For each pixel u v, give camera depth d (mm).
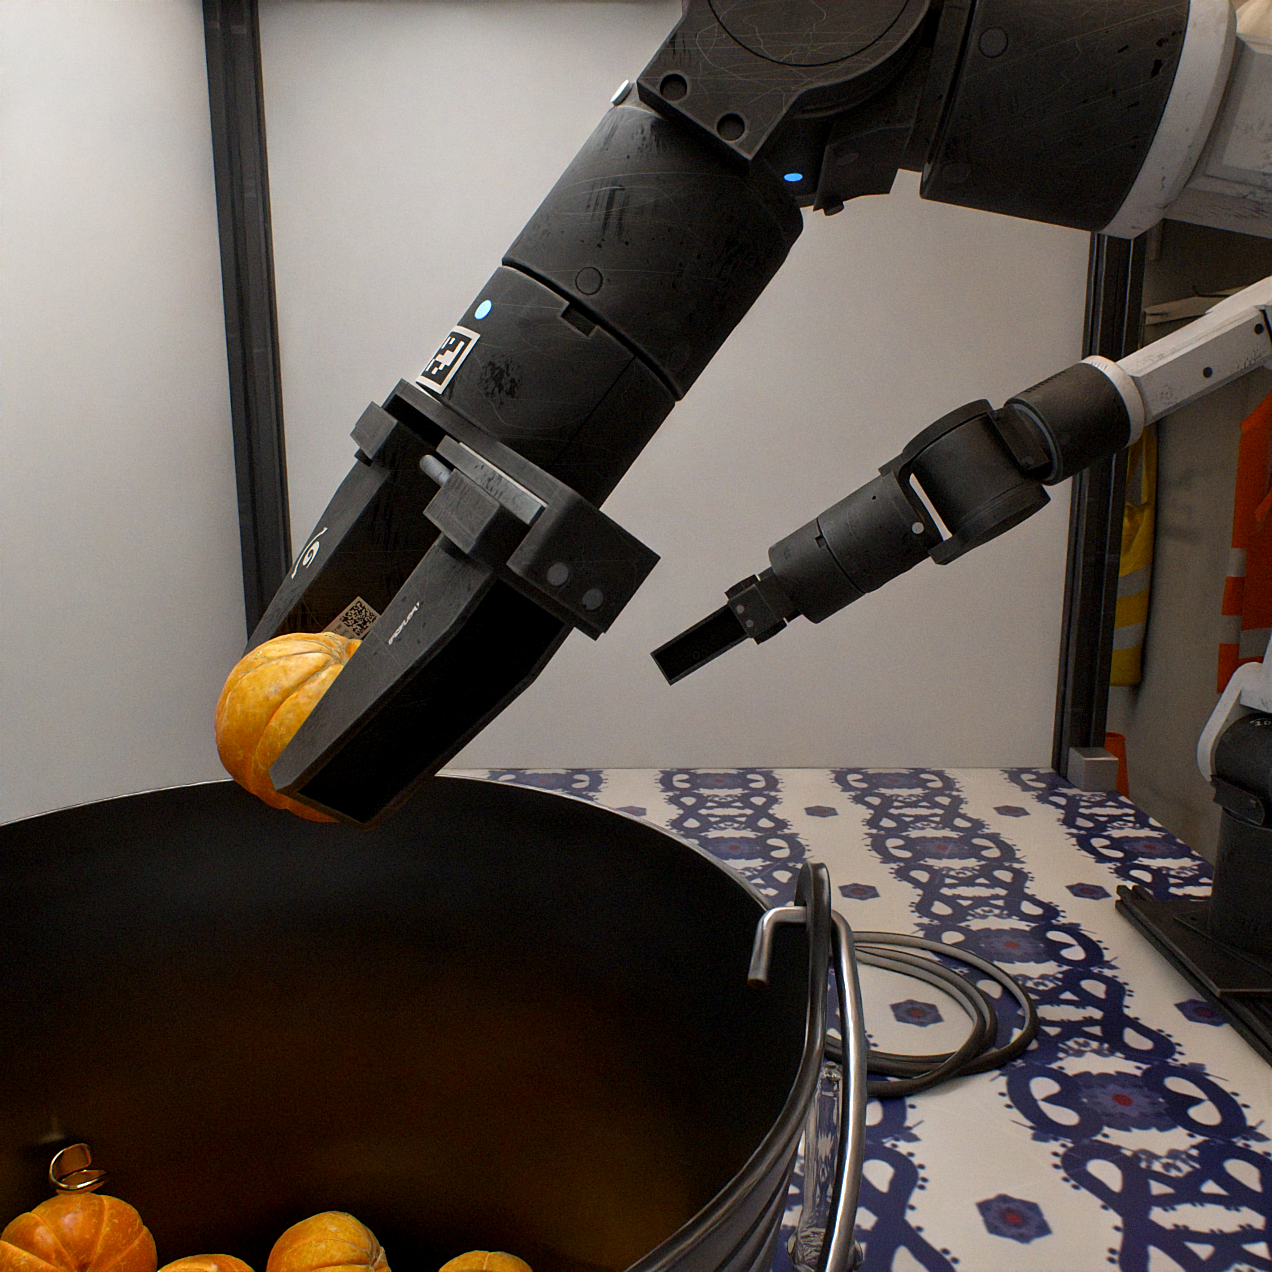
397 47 1062
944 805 1086
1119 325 1082
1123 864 942
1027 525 1151
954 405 1127
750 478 1141
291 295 1107
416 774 254
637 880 416
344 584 312
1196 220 289
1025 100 253
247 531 1112
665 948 402
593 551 223
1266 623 1935
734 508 1147
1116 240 1058
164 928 447
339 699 251
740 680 1183
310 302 1108
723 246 261
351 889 465
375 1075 466
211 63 1028
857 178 288
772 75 246
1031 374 1121
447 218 1092
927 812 1067
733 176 257
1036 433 629
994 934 814
